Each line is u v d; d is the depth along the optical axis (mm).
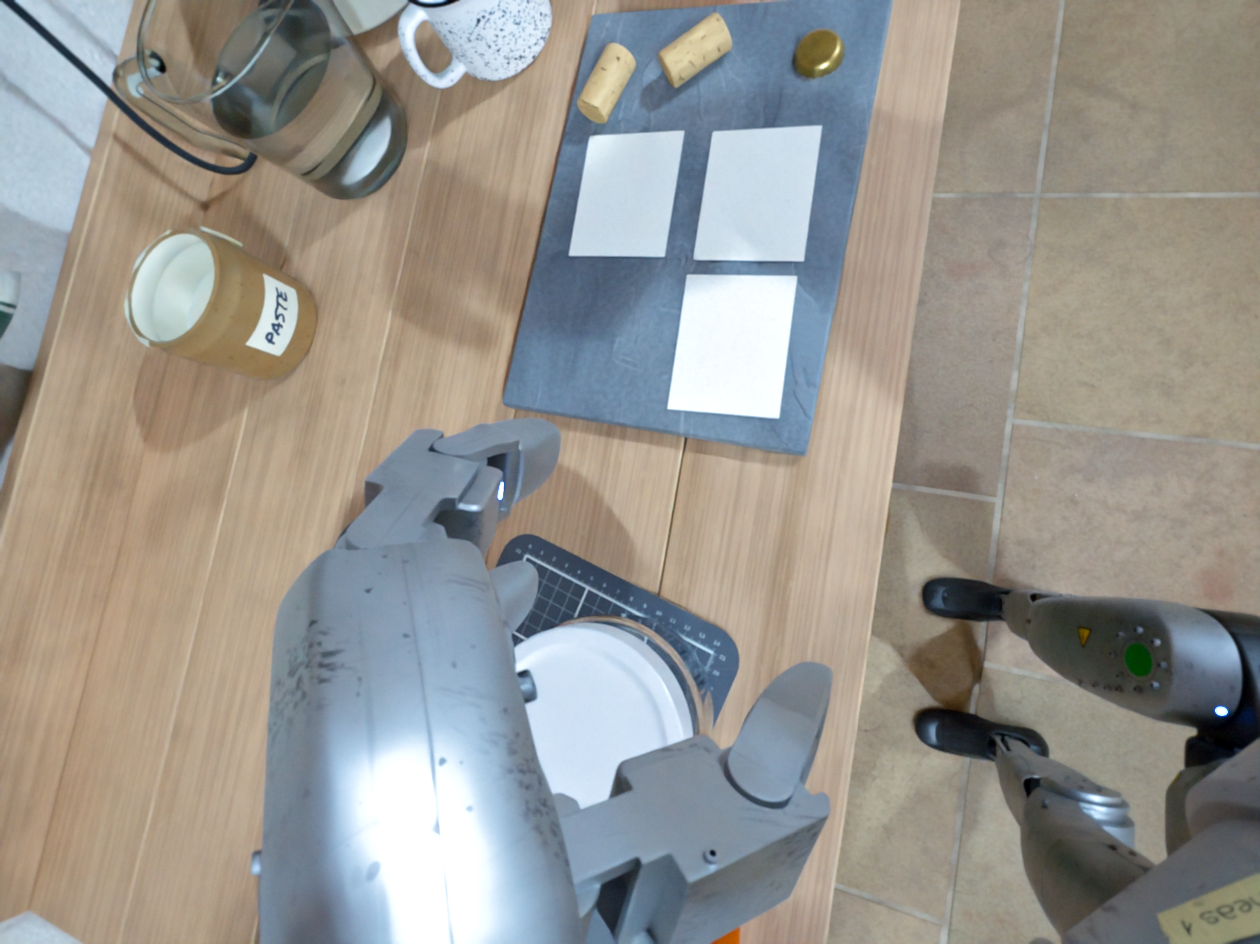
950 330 1199
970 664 1110
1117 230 1135
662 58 404
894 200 380
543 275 436
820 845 342
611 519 407
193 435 536
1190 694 457
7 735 486
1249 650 446
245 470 512
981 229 1207
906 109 385
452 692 91
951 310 1203
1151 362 1090
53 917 508
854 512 361
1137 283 1113
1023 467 1128
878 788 1127
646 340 404
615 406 405
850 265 382
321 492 485
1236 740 444
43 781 514
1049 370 1137
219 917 458
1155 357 1089
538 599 412
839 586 358
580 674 288
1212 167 1103
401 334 482
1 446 484
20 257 477
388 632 96
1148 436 1078
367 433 479
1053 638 607
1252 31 1113
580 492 417
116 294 514
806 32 400
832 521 364
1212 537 1028
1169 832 457
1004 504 1129
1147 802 1006
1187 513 1043
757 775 121
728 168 403
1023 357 1154
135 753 506
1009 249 1187
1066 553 1088
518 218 464
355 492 474
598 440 418
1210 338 1068
